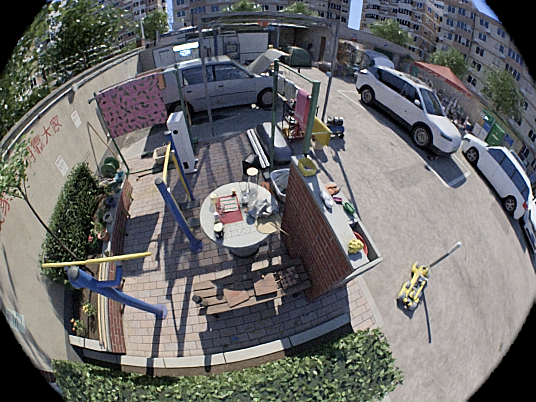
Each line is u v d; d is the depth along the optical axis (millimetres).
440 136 3391
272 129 2560
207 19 2747
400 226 2567
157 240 2358
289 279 1685
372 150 3905
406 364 1181
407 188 3138
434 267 2028
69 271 661
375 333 1024
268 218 1817
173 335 1558
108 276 1645
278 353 1460
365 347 958
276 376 902
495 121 4660
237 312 1824
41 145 1208
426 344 1284
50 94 1198
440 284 1824
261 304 1898
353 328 1655
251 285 1657
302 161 1521
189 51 5184
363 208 2810
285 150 3269
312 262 1594
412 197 2983
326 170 3373
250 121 4507
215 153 3634
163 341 1485
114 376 757
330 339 1536
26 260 729
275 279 1702
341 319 1668
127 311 1635
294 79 7297
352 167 3462
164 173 1604
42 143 1227
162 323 1632
